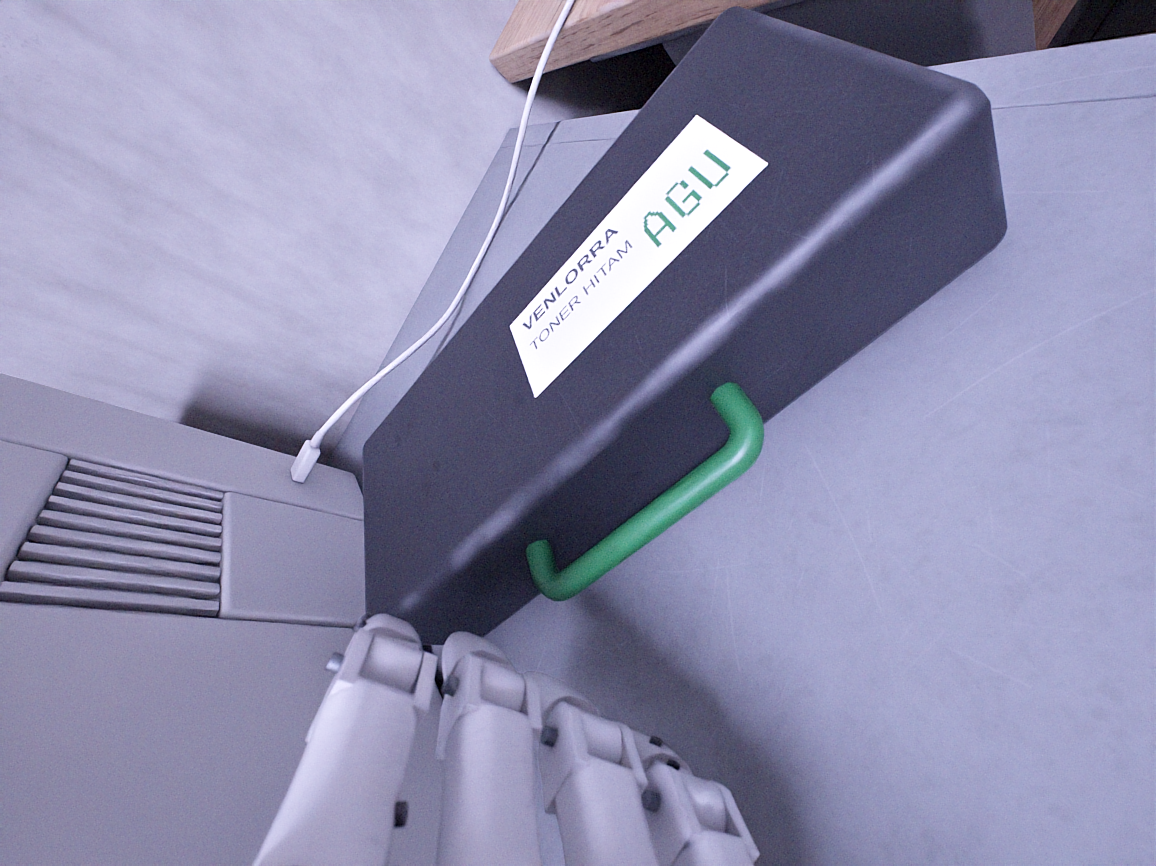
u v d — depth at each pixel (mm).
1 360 307
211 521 239
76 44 273
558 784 81
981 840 96
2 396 233
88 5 269
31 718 127
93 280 314
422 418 209
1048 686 97
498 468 160
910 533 121
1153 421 99
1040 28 467
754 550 146
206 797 133
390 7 337
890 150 102
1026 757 96
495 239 350
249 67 312
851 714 117
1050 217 123
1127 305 108
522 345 173
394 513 198
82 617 159
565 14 285
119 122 293
